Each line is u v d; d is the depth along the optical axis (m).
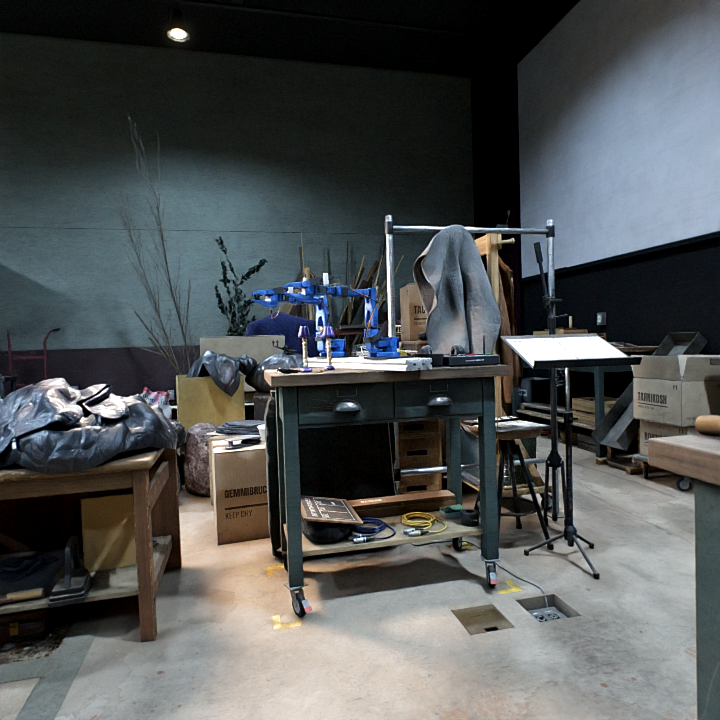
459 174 7.024
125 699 1.414
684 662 1.498
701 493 0.712
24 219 5.824
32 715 1.363
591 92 4.774
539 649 1.582
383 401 1.871
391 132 6.790
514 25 5.904
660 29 3.988
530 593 1.929
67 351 5.943
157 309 5.722
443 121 6.954
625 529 2.532
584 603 1.845
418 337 3.700
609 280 4.680
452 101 6.977
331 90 6.594
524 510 2.857
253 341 4.578
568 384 2.179
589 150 4.830
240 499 2.519
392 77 6.776
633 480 3.375
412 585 2.021
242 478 2.519
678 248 3.938
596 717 1.293
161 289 6.176
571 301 5.223
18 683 1.497
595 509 2.837
